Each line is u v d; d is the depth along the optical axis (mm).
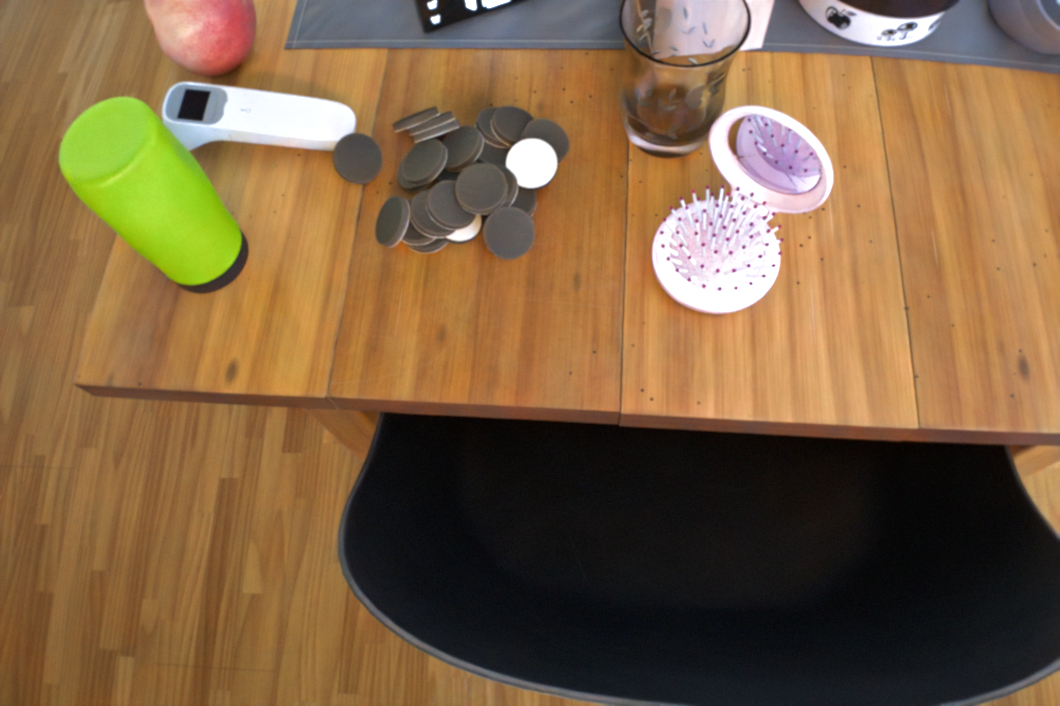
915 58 555
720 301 477
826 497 747
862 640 543
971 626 473
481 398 482
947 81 547
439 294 512
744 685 421
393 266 522
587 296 503
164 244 453
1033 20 516
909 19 530
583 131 552
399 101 575
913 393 463
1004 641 424
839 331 481
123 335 518
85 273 1442
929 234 501
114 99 420
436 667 1137
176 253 466
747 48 564
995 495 571
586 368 484
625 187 532
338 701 1129
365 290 517
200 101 536
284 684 1143
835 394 466
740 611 702
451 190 512
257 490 1259
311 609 1182
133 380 505
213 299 523
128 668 1166
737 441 776
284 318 514
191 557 1225
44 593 1218
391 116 570
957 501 621
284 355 503
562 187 536
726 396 471
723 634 613
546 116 559
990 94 540
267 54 602
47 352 1385
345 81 586
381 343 501
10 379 1371
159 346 513
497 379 486
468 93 572
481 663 397
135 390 509
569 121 556
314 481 1257
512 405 479
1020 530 519
